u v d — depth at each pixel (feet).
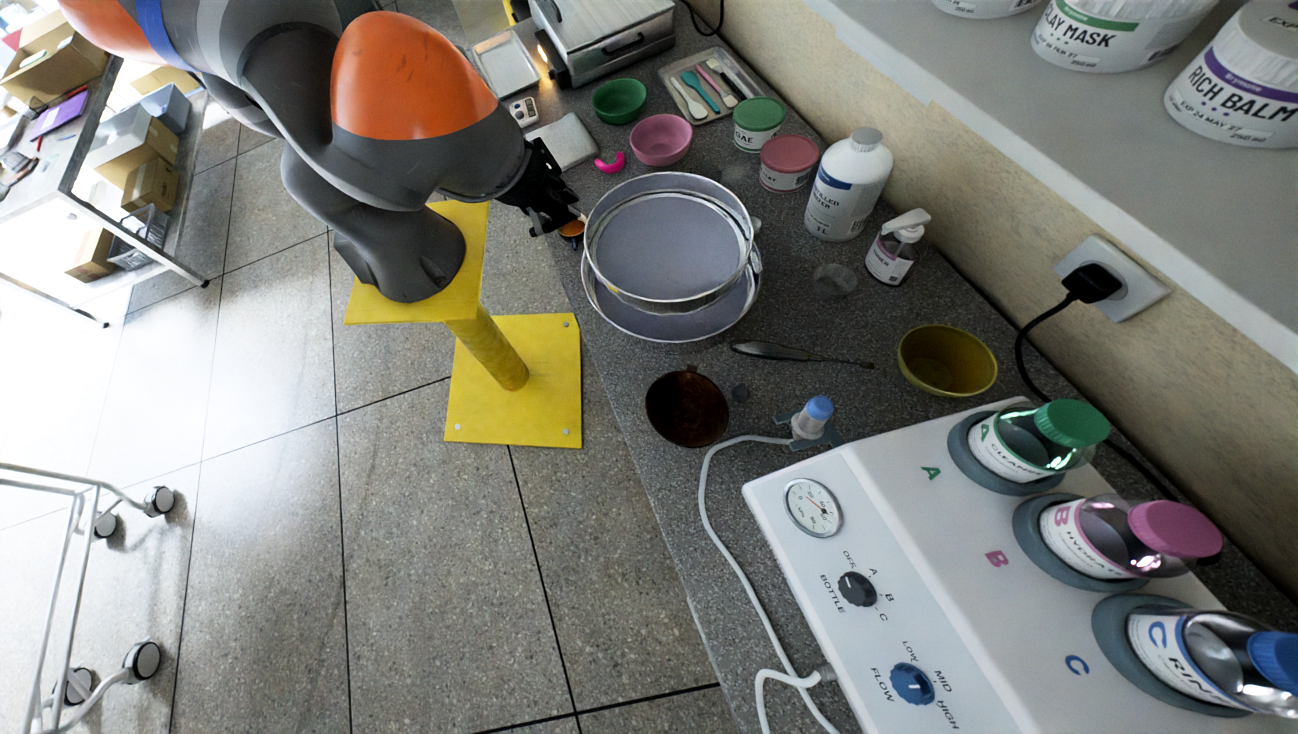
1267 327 1.005
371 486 6.086
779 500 2.183
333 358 7.315
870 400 2.478
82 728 5.751
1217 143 1.182
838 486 1.997
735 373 2.754
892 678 1.734
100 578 6.715
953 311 2.555
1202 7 1.182
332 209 3.080
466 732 4.547
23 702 6.165
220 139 11.922
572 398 5.763
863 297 2.734
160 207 9.483
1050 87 1.386
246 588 5.953
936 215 2.710
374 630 5.245
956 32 1.579
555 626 4.732
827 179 2.628
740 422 2.622
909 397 2.431
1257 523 1.813
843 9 1.785
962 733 1.609
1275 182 1.106
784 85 3.613
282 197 9.836
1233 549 1.855
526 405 5.906
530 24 5.162
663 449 2.680
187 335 8.669
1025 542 1.651
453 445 6.002
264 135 11.318
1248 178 1.126
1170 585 1.533
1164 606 1.475
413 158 1.368
